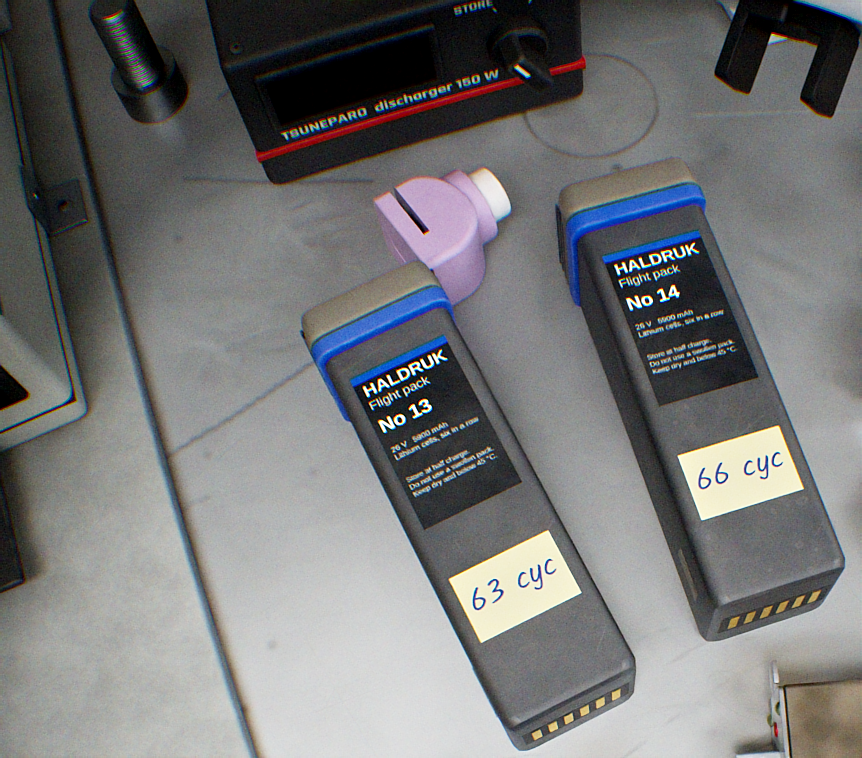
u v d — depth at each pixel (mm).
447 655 457
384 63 442
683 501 413
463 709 453
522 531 408
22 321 405
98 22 447
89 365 467
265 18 422
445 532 407
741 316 427
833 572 411
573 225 432
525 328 487
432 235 453
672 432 417
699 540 410
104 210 497
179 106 508
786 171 506
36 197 466
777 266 496
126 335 472
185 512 467
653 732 452
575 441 477
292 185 500
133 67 476
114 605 446
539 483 414
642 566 466
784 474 415
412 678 455
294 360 482
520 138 507
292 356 482
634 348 423
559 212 441
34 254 447
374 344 421
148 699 438
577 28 463
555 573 405
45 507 454
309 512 468
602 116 511
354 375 418
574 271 458
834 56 319
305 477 471
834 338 489
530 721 398
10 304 397
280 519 467
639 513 471
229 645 456
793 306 492
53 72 500
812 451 478
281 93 438
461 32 443
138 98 489
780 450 416
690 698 455
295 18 422
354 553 465
